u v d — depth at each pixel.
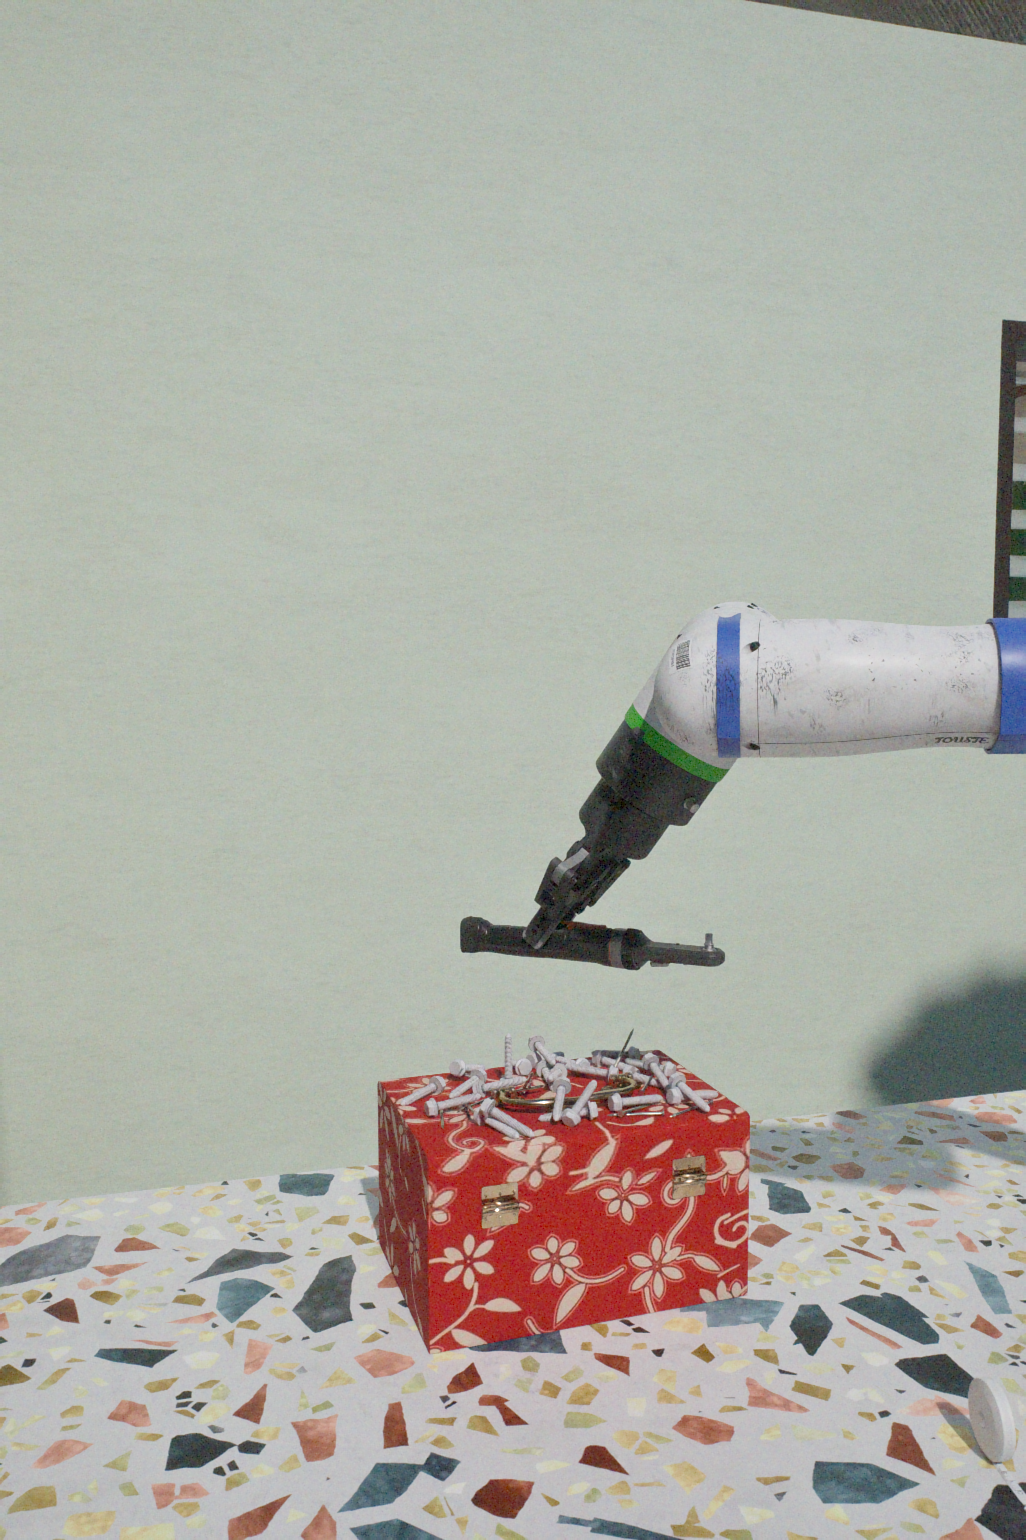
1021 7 2.440
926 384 2.451
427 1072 2.285
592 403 2.265
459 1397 0.937
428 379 2.178
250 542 2.118
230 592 2.115
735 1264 1.080
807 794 2.454
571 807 2.319
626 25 2.223
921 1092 2.587
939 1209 1.260
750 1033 2.464
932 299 2.439
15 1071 2.084
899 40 2.373
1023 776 2.591
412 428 2.178
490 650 2.251
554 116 2.201
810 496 2.402
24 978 2.075
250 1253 1.169
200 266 2.058
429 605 2.213
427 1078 1.168
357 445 2.154
